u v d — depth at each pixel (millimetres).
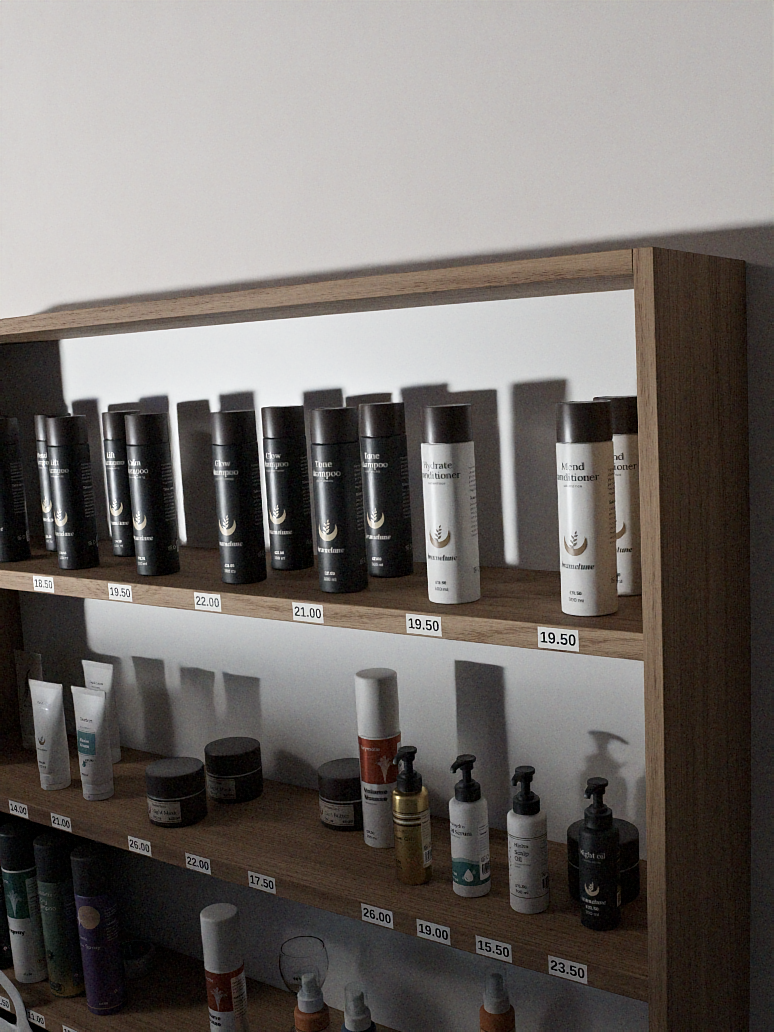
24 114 1656
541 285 1008
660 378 914
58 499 1416
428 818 1207
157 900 1725
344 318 1363
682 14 1087
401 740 1406
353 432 1176
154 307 1220
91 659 1730
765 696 1139
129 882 1758
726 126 1079
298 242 1397
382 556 1256
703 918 1053
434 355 1298
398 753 1193
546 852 1129
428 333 1298
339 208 1354
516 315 1230
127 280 1579
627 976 1007
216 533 1538
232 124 1430
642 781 1223
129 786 1543
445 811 1382
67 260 1645
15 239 1706
